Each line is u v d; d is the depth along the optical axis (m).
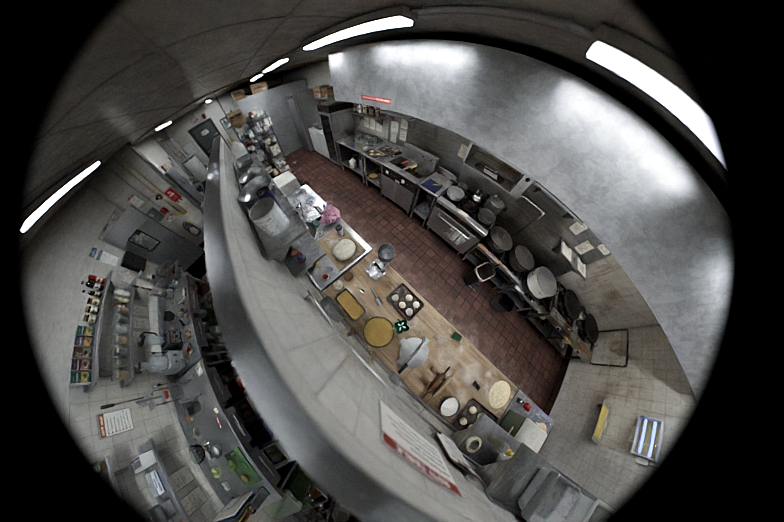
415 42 0.590
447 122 0.944
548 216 1.418
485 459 0.369
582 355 1.018
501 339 1.856
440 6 0.208
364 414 0.342
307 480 0.678
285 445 0.155
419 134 2.277
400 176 2.410
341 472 0.135
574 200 0.549
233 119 2.091
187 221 2.081
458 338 1.186
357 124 3.173
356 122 3.143
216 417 0.676
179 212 1.848
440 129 1.937
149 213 1.296
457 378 1.028
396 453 0.236
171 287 1.276
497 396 0.883
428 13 0.290
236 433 0.655
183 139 2.680
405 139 2.567
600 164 0.330
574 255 1.233
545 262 1.753
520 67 0.360
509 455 0.283
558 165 0.537
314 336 0.567
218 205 0.492
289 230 0.778
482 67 0.494
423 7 0.234
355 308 1.310
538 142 0.562
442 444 0.400
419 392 0.992
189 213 2.044
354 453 0.177
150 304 0.970
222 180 0.666
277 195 0.927
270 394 0.211
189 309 1.219
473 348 1.151
